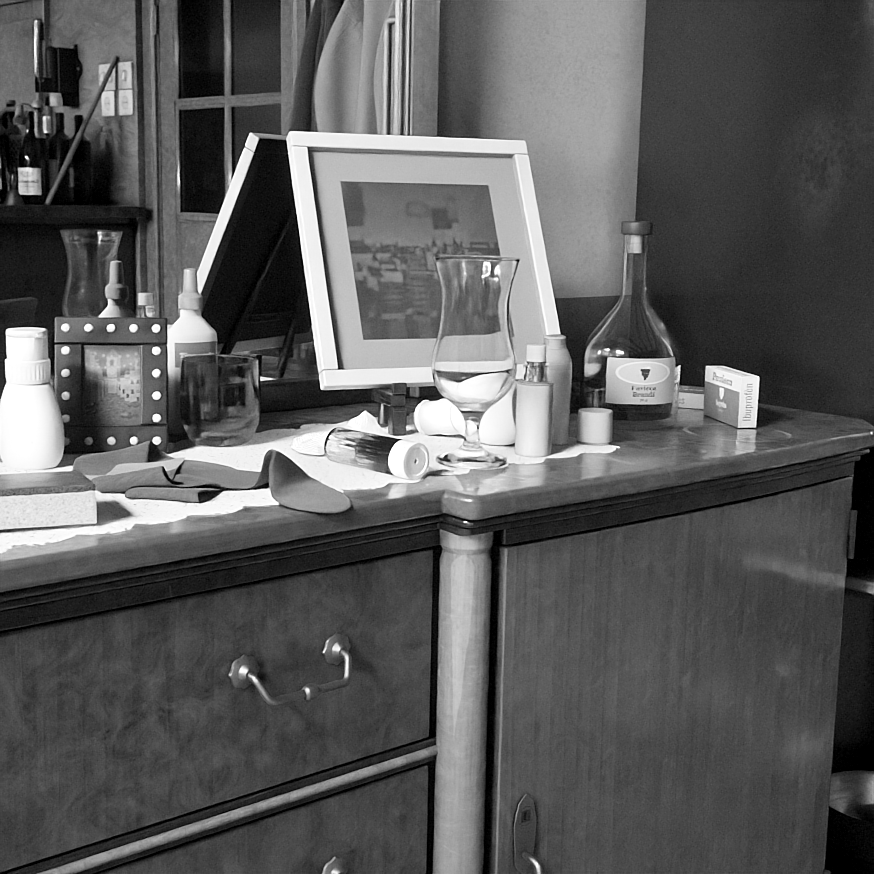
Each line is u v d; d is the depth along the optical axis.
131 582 1.017
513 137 1.854
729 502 1.432
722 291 1.868
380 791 1.219
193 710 1.076
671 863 1.447
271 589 1.108
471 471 1.270
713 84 1.851
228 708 1.098
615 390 1.505
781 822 1.580
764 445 1.438
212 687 1.085
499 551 1.234
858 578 1.703
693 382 1.925
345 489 1.181
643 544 1.341
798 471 1.489
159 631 1.045
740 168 1.825
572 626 1.295
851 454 1.544
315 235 1.486
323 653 1.152
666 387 1.512
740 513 1.436
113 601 1.015
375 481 1.211
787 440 1.471
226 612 1.083
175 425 1.418
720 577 1.429
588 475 1.263
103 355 1.314
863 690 2.665
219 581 1.074
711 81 1.853
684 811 1.448
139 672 1.039
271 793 1.139
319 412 1.593
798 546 1.520
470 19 1.775
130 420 1.313
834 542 1.574
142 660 1.039
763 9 1.772
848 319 1.705
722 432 1.513
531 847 1.302
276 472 1.148
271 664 1.119
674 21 1.898
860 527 1.716
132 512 1.076
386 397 1.448
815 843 1.643
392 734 1.218
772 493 1.480
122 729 1.037
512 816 1.284
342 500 1.128
